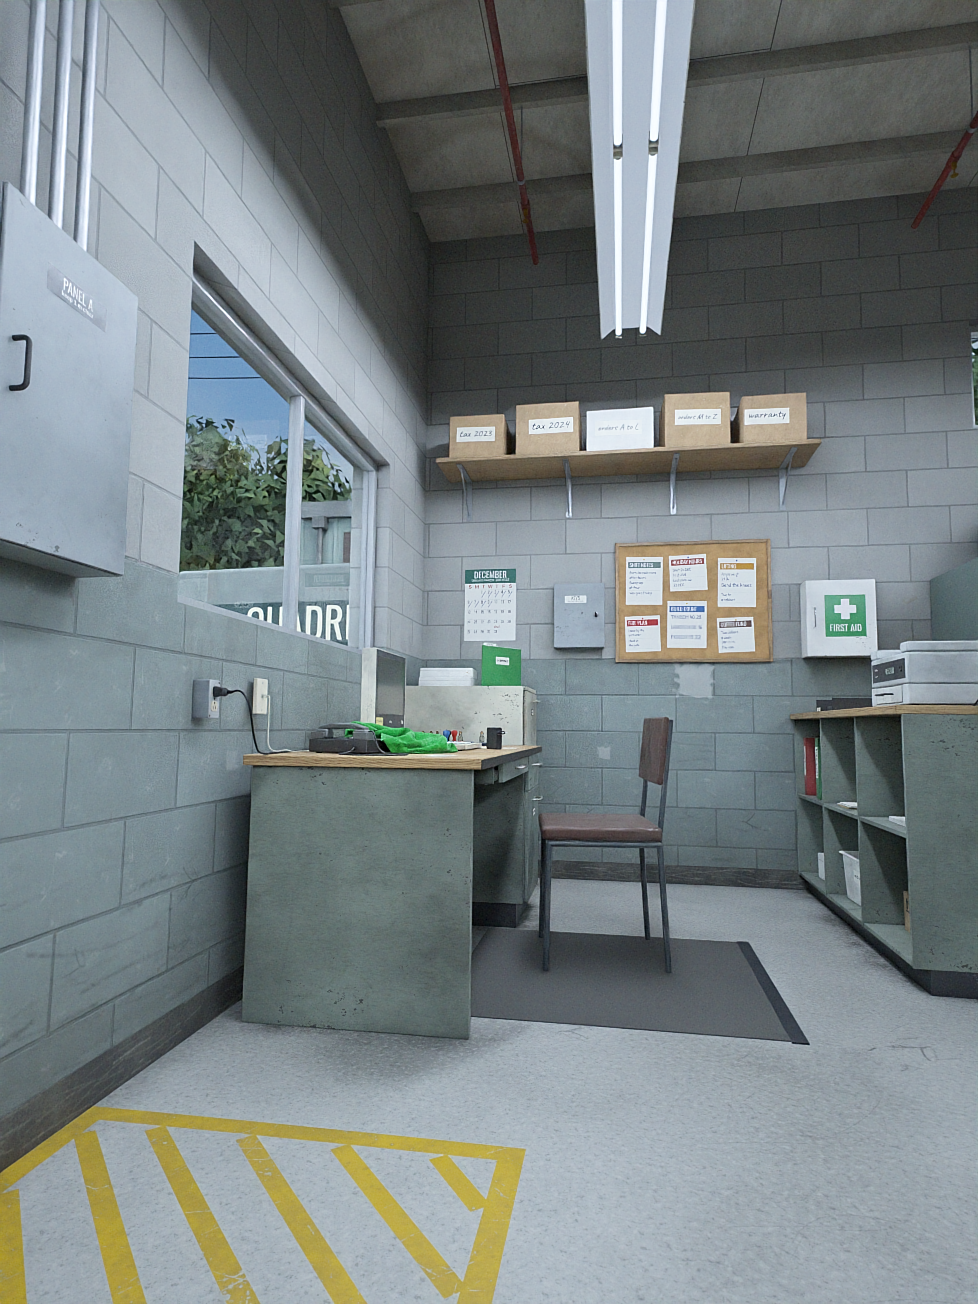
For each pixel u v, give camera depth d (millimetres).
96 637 1689
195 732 2078
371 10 3199
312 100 2906
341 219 3197
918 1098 1750
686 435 3980
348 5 3083
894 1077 1853
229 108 2287
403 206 4119
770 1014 2234
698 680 4187
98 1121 1610
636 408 4039
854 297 4242
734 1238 1262
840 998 2389
